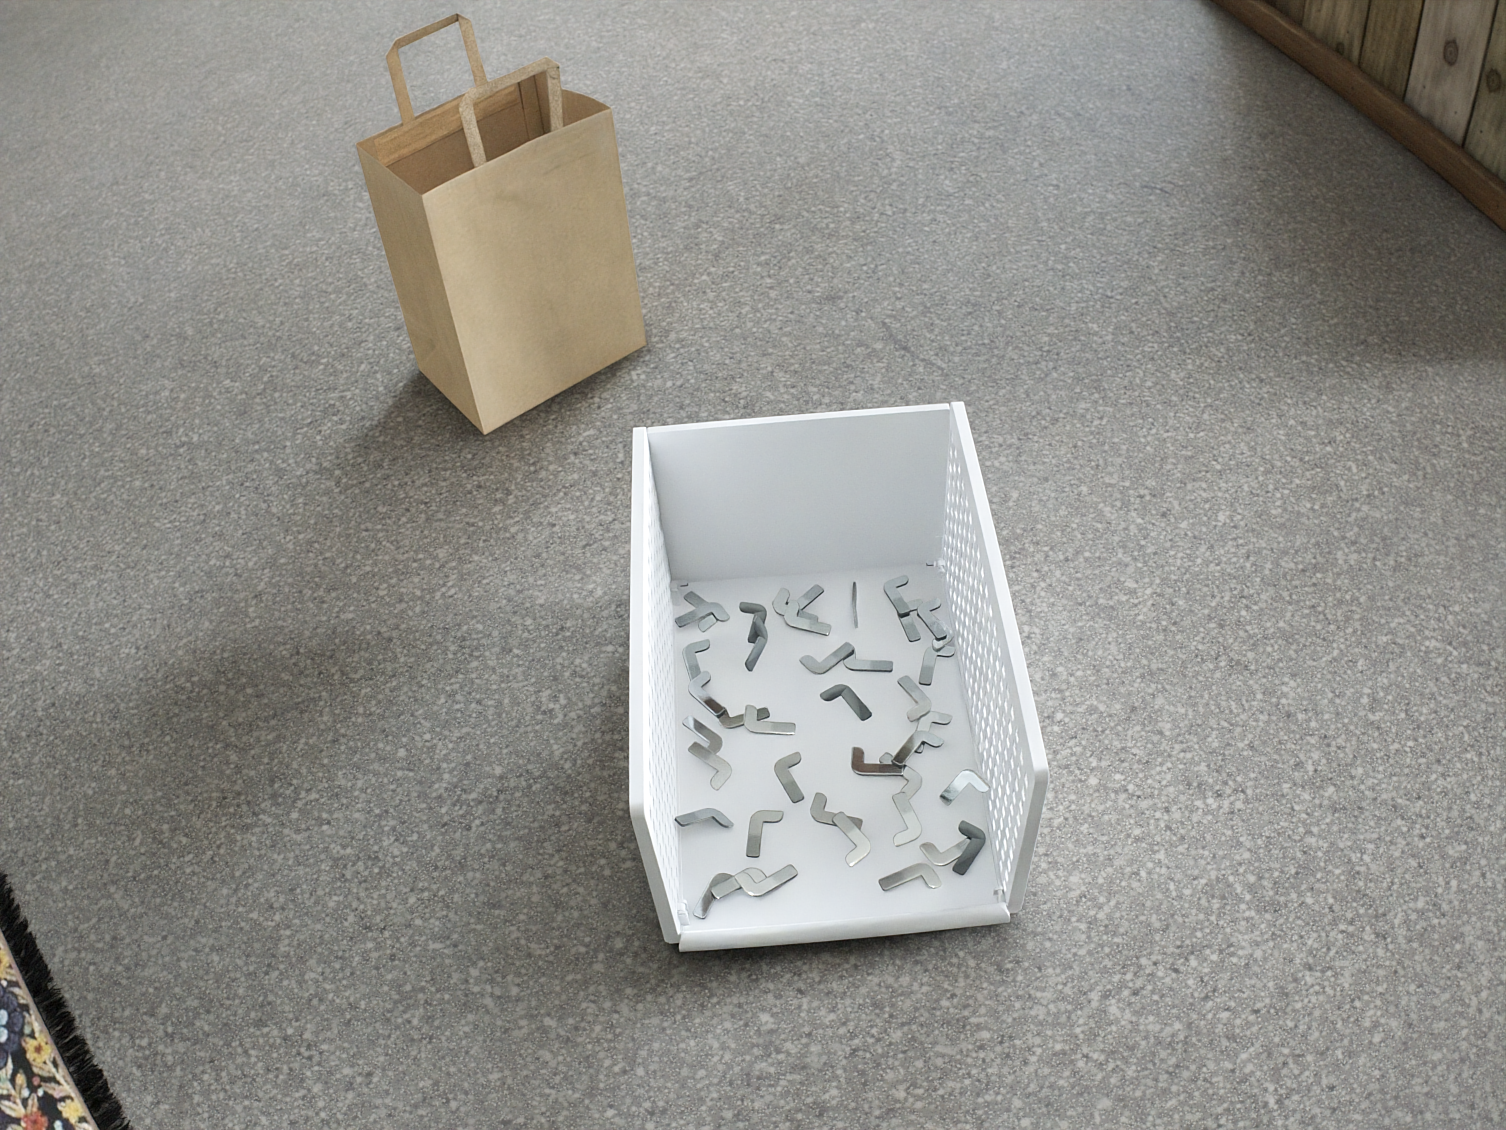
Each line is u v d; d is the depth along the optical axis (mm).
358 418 1628
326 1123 1011
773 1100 1022
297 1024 1076
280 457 1589
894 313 1706
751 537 1354
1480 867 1107
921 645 1328
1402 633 1305
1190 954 1084
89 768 1274
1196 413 1551
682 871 1168
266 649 1377
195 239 1972
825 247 1815
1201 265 1757
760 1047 1056
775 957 1113
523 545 1461
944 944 1112
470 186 1363
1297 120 2045
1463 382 1574
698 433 1241
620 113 2123
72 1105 1007
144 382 1721
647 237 1858
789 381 1623
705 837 1191
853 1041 1055
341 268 1867
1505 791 1160
